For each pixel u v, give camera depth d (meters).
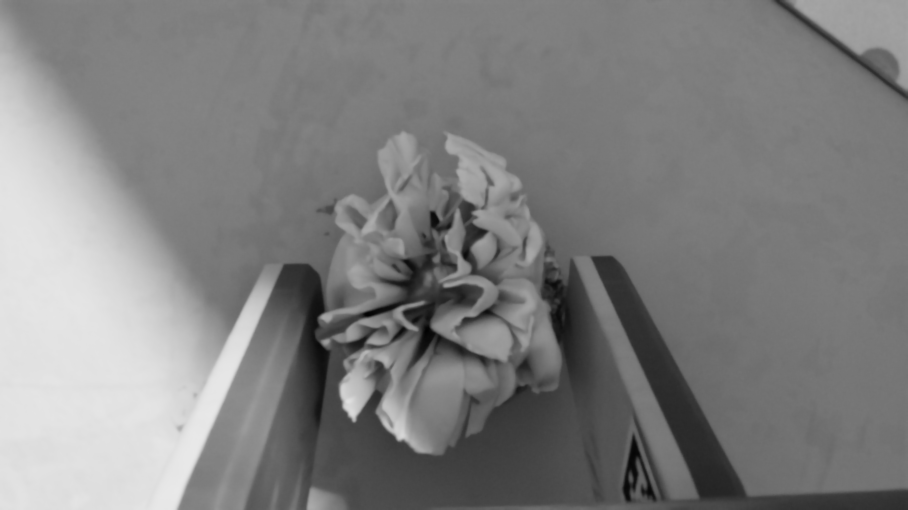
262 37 0.142
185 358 0.137
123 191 0.139
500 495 0.136
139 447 0.135
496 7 0.143
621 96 0.141
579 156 0.140
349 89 0.141
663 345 0.089
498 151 0.140
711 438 0.072
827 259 0.140
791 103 0.142
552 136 0.141
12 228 0.138
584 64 0.142
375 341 0.090
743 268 0.139
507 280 0.097
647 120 0.141
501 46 0.142
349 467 0.136
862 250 0.140
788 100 0.142
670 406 0.077
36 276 0.138
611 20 0.143
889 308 0.139
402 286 0.102
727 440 0.137
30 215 0.139
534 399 0.137
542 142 0.141
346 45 0.142
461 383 0.091
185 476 0.067
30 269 0.138
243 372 0.083
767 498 0.052
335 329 0.104
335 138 0.140
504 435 0.136
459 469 0.136
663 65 0.142
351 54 0.142
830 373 0.138
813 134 0.141
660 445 0.071
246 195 0.139
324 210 0.139
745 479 0.136
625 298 0.099
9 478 0.135
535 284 0.106
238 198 0.139
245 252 0.138
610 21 0.143
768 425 0.137
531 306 0.092
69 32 0.141
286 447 0.085
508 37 0.142
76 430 0.136
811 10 0.141
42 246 0.138
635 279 0.139
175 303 0.138
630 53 0.142
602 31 0.142
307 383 0.098
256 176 0.140
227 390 0.080
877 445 0.137
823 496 0.052
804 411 0.137
